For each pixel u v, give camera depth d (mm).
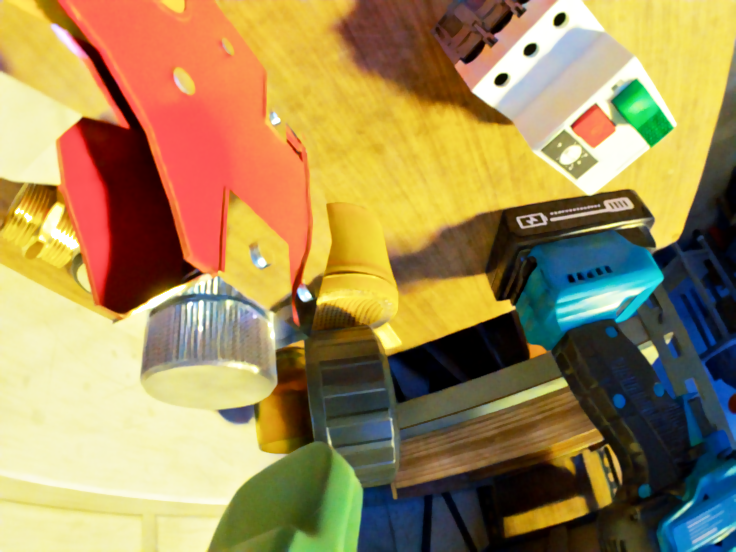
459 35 134
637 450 183
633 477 185
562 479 1162
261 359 80
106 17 63
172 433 296
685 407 188
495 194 239
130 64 68
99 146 68
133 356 292
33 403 198
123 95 68
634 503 162
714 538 134
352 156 198
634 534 150
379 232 232
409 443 467
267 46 143
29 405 195
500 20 119
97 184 86
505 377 398
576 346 217
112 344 277
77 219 77
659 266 2748
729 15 143
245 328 80
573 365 224
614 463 1109
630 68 100
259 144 119
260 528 55
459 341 959
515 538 1059
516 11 109
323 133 183
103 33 61
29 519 161
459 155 208
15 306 210
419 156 205
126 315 80
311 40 144
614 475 1022
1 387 182
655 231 312
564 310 222
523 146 209
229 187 92
